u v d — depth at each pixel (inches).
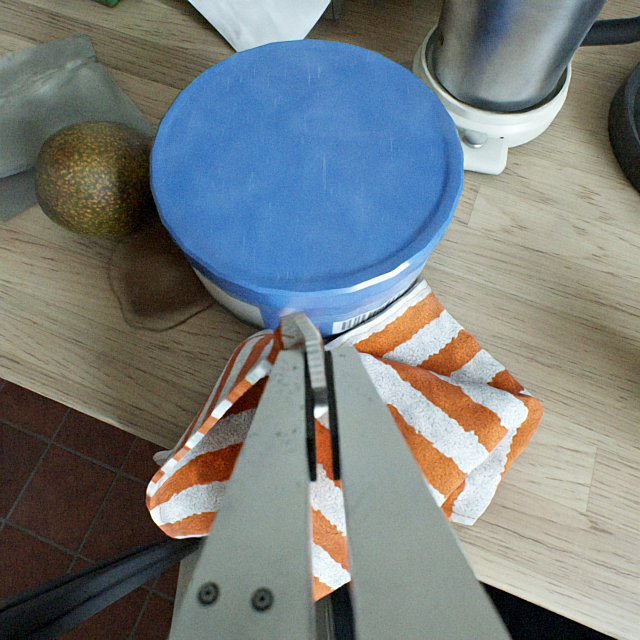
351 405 4.21
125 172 10.78
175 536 11.21
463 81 12.54
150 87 14.88
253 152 9.91
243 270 8.88
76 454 45.25
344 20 15.97
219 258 8.99
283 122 10.20
